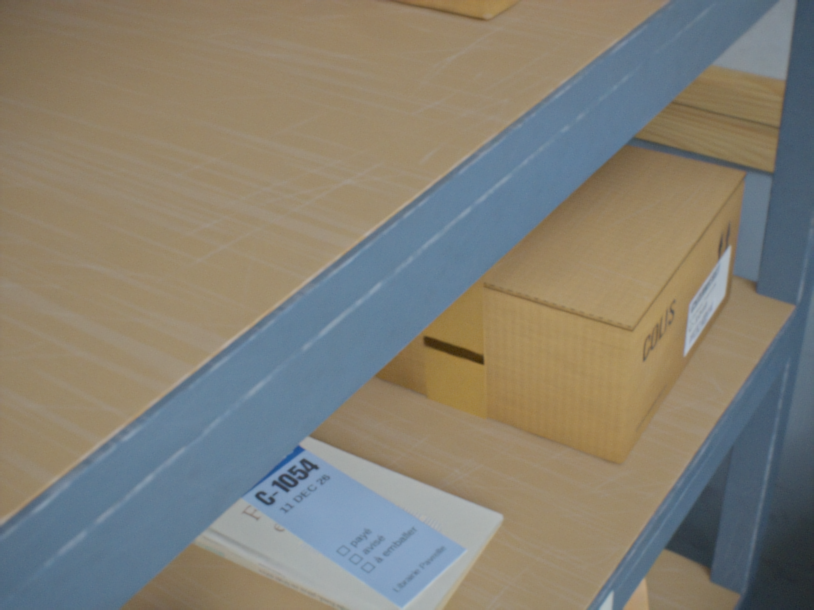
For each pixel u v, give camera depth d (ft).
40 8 1.742
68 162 1.305
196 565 2.339
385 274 1.158
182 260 1.115
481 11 1.550
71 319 1.046
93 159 1.306
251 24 1.615
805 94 2.600
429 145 1.276
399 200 1.181
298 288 1.064
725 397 2.652
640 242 2.505
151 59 1.537
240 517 2.388
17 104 1.450
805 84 2.587
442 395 2.687
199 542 2.369
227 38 1.578
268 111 1.376
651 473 2.467
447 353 2.598
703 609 3.585
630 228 2.554
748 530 3.448
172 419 0.947
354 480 2.448
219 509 1.043
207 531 2.361
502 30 1.534
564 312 2.341
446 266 1.259
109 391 0.956
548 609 2.187
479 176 1.258
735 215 2.748
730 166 3.868
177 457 0.969
